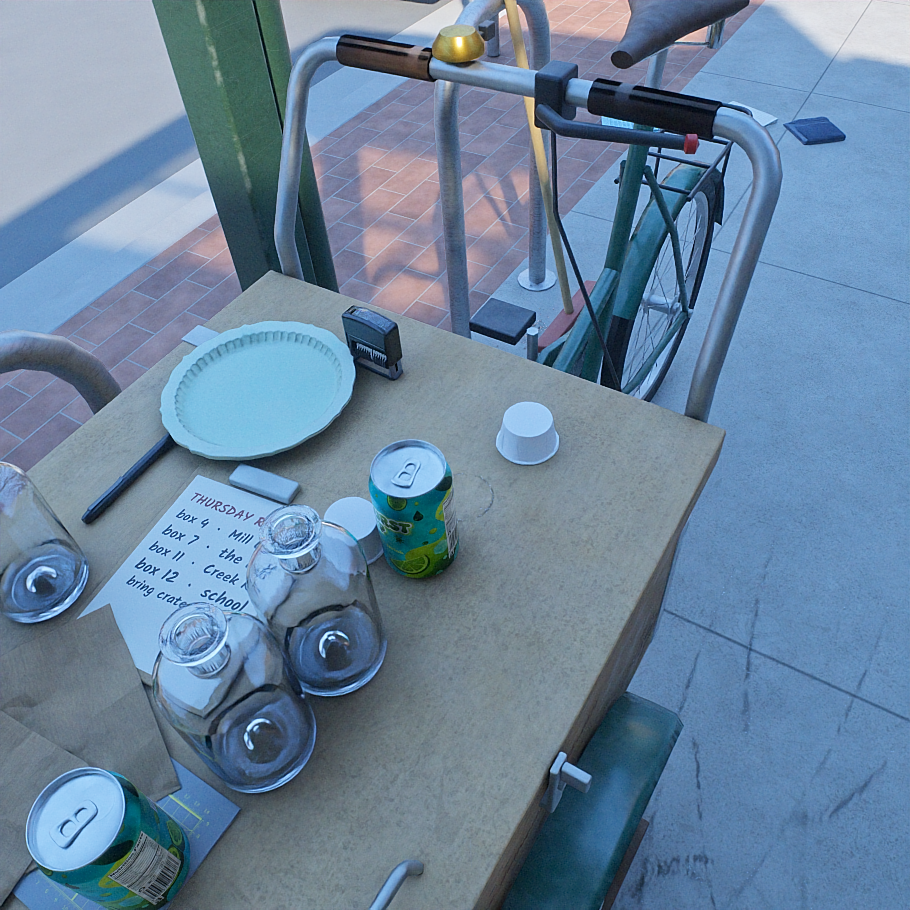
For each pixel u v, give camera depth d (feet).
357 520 2.213
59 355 3.029
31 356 2.918
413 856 1.711
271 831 1.764
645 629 3.100
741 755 4.207
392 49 2.623
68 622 2.156
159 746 1.893
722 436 2.486
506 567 2.207
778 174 2.169
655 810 4.048
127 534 2.371
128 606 2.179
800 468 5.520
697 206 5.406
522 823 1.783
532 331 4.377
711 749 4.242
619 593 2.128
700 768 4.177
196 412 2.668
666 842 3.938
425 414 2.634
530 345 4.422
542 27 5.419
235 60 3.144
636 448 2.474
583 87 2.356
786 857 3.844
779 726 4.299
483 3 4.709
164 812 1.660
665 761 2.711
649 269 4.494
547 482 2.404
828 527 5.168
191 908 1.662
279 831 1.763
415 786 1.815
